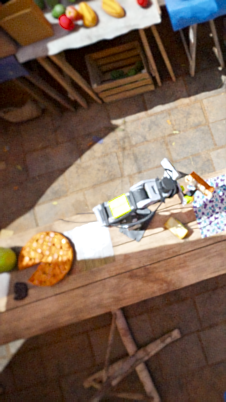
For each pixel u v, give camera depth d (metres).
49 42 1.509
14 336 1.247
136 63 2.224
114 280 1.296
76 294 1.283
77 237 1.329
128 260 1.312
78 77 1.910
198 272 1.305
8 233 2.066
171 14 1.562
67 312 1.269
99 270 1.303
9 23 1.342
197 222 1.347
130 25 1.546
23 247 1.296
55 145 2.192
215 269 1.308
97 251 1.317
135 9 1.549
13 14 1.398
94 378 1.832
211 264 1.312
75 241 1.325
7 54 1.482
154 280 1.297
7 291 1.281
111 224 0.921
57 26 1.527
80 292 1.285
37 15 1.368
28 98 2.267
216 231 1.338
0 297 1.276
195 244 1.328
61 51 2.089
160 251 1.321
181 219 1.348
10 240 1.326
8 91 2.180
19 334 1.249
